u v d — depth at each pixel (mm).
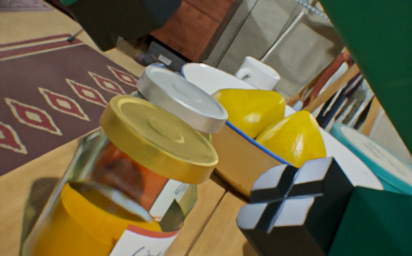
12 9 3634
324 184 120
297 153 641
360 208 122
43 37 3500
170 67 4452
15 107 2497
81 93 3042
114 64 3786
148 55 4194
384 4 67
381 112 4147
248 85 836
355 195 125
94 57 3687
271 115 709
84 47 3757
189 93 481
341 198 123
